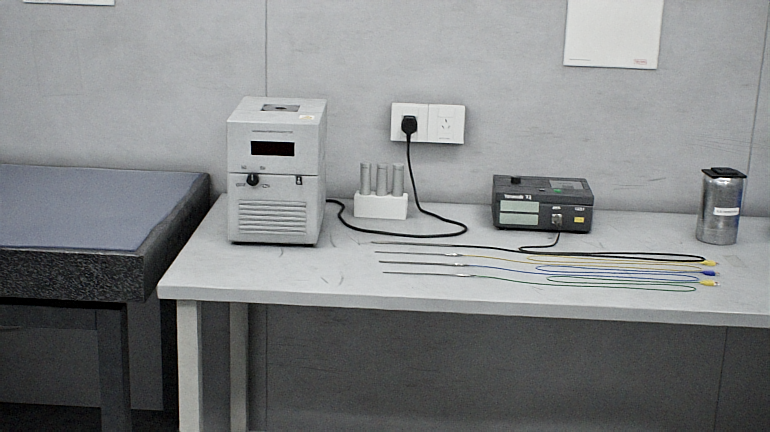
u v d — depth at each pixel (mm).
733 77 2603
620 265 2315
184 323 2179
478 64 2626
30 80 2694
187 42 2647
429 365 2856
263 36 2633
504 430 2898
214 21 2629
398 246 2389
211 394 2913
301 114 2362
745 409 2844
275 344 2862
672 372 2826
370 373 2871
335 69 2647
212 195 2754
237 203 2330
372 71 2644
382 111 2670
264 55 2646
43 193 2509
